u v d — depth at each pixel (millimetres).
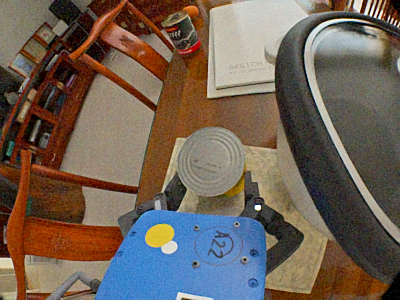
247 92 284
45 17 1241
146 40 1751
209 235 87
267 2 360
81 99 1738
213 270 64
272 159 228
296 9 305
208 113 315
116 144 1207
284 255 75
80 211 1049
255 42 310
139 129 1157
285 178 127
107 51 2121
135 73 1499
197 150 170
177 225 100
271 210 111
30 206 669
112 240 331
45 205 774
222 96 306
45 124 1541
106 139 1288
